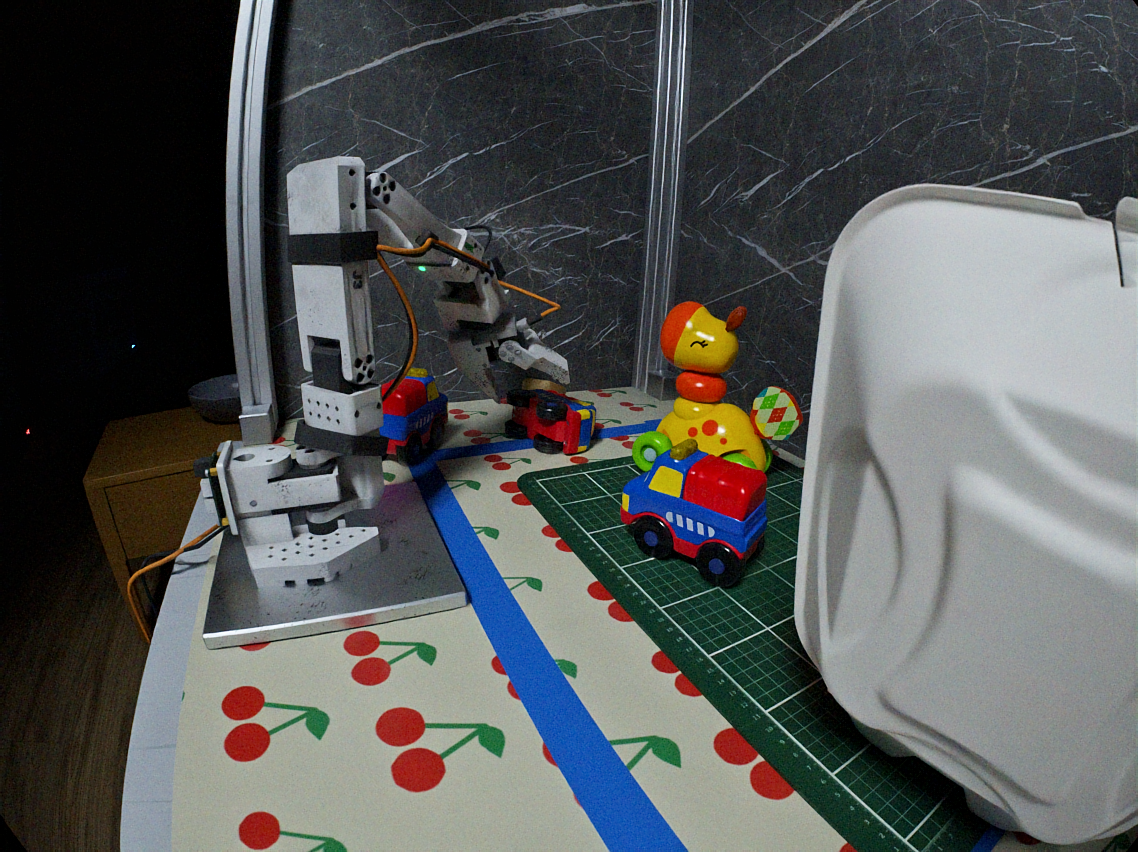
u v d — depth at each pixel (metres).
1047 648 0.079
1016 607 0.085
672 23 0.606
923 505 0.105
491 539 0.392
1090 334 0.071
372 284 0.600
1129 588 0.061
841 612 0.142
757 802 0.189
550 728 0.230
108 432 1.085
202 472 0.288
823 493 0.162
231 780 0.171
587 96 0.635
